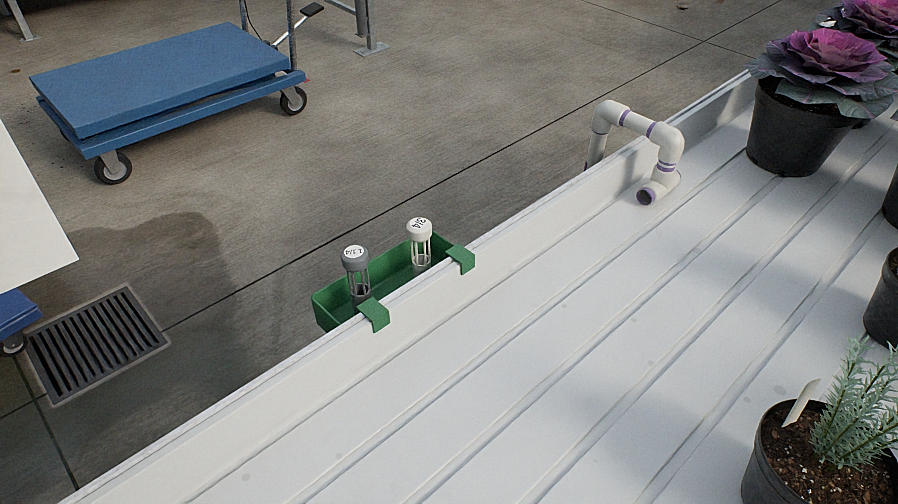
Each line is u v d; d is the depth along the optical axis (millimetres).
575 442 623
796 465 514
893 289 678
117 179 2175
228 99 2270
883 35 997
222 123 2526
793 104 940
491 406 654
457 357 703
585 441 629
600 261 838
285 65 2372
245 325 1695
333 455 609
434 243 838
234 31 2548
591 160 1000
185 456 561
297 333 1676
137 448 1409
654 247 854
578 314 757
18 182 487
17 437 1426
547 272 813
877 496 496
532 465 603
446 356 704
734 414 650
